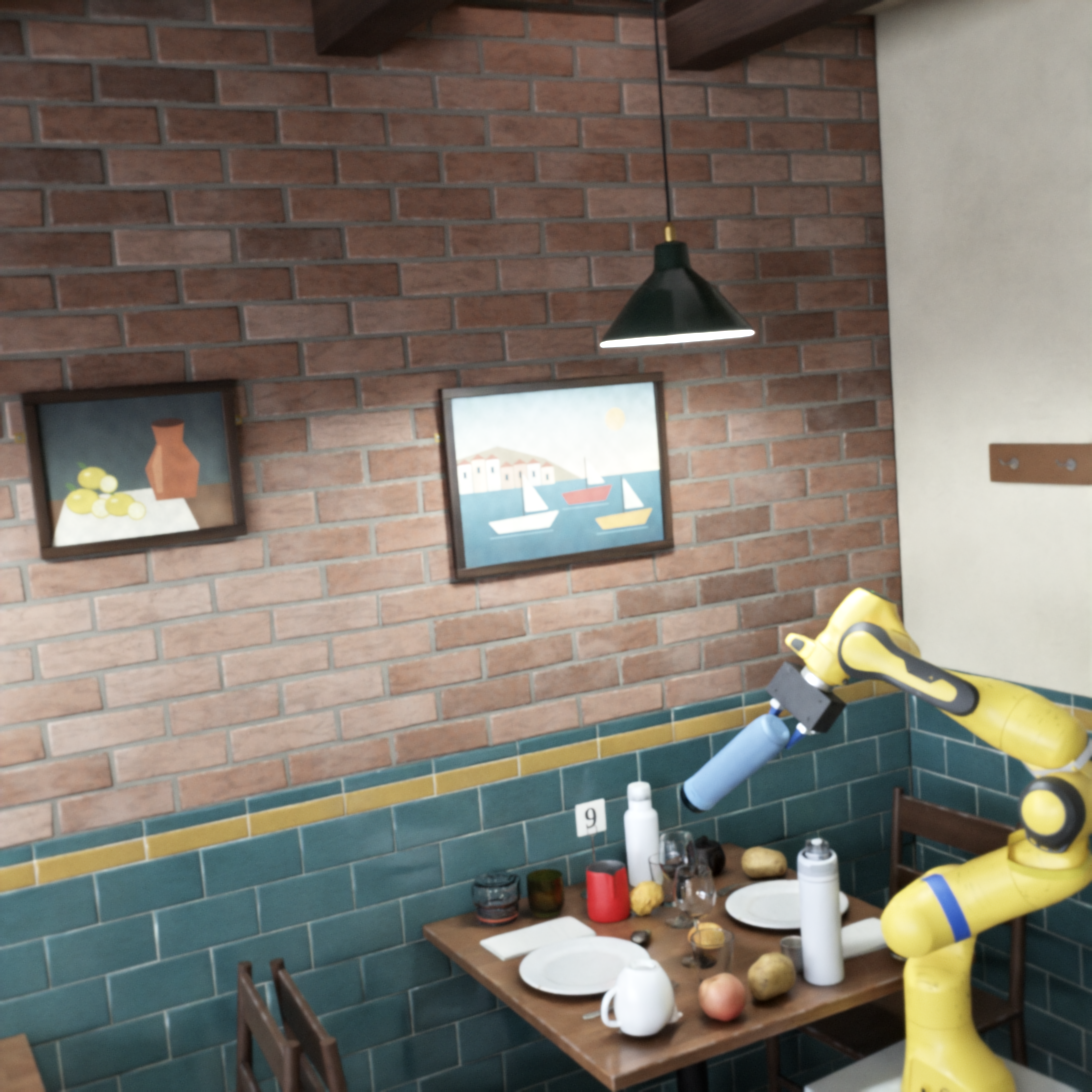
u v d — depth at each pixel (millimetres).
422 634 2906
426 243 2849
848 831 3489
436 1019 2981
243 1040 2535
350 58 2746
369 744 2867
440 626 2922
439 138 2846
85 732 2595
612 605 3120
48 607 2550
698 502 3208
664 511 3142
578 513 3049
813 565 3380
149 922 2677
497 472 2949
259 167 2675
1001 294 3108
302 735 2797
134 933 2664
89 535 2565
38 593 2538
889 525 3486
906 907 2305
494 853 3020
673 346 3146
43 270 2508
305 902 2823
